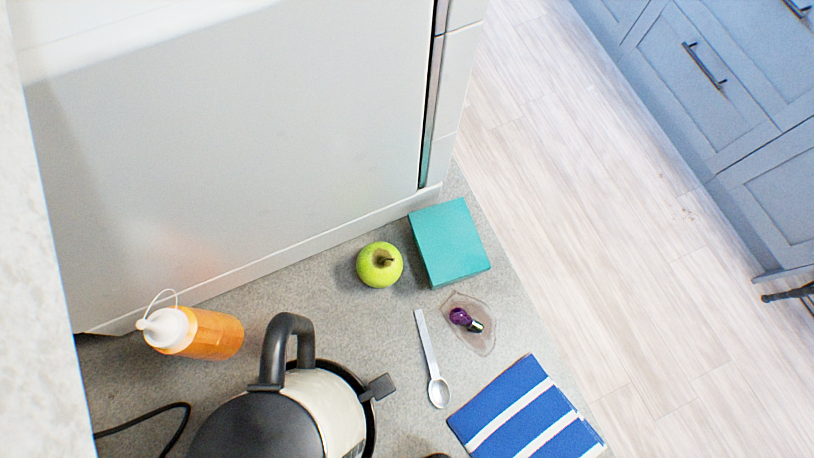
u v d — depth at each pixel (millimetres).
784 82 1191
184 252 427
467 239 569
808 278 1555
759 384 1438
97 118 236
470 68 352
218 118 276
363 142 382
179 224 374
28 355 95
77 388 105
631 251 1580
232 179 346
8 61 133
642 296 1527
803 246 1317
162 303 526
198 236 409
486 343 587
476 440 543
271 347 384
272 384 365
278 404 357
